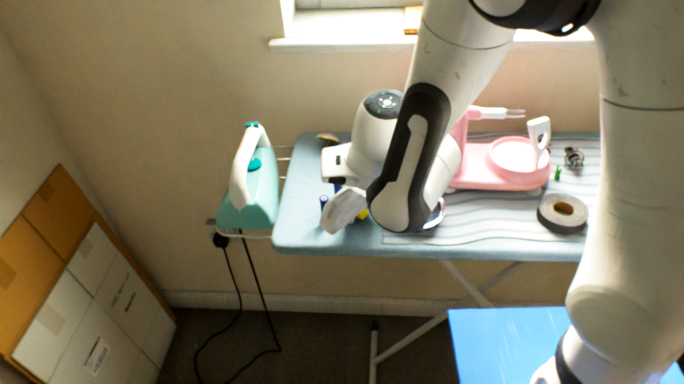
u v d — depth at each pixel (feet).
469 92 1.856
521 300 5.647
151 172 4.731
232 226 3.250
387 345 5.690
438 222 3.061
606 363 1.823
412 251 3.031
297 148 3.833
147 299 5.503
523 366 2.530
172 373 5.592
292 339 5.820
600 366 1.855
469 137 3.799
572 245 2.967
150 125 4.338
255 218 3.177
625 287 1.384
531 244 2.991
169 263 5.711
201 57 3.835
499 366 2.537
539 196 3.285
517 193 3.319
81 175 4.785
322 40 3.583
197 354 5.749
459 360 2.574
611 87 1.326
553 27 1.288
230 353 5.733
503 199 3.285
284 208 3.349
